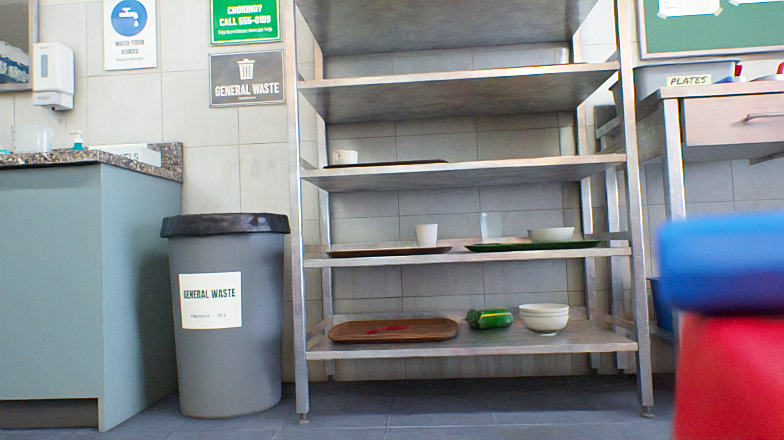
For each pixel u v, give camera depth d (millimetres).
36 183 1515
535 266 1897
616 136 1825
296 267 1486
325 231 1919
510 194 1915
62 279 1497
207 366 1537
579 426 1360
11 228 1514
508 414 1477
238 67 1995
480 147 1929
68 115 2039
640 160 1633
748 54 1882
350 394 1743
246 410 1561
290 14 1520
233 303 1546
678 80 1586
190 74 2014
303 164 1574
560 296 1887
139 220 1693
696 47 1880
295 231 1490
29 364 1493
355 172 1491
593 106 1909
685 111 1371
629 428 1332
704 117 1367
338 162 1604
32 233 1509
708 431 212
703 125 1366
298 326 1478
